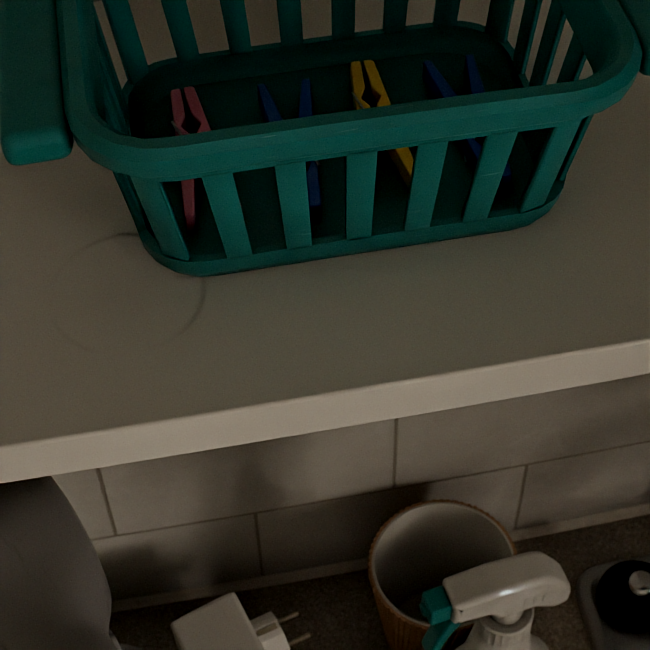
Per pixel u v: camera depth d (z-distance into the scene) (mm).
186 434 472
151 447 474
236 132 430
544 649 864
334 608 1024
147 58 584
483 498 1010
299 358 481
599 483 1029
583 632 1007
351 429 904
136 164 428
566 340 485
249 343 485
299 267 507
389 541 953
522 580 755
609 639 1000
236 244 486
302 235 489
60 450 465
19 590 490
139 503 924
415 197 483
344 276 504
